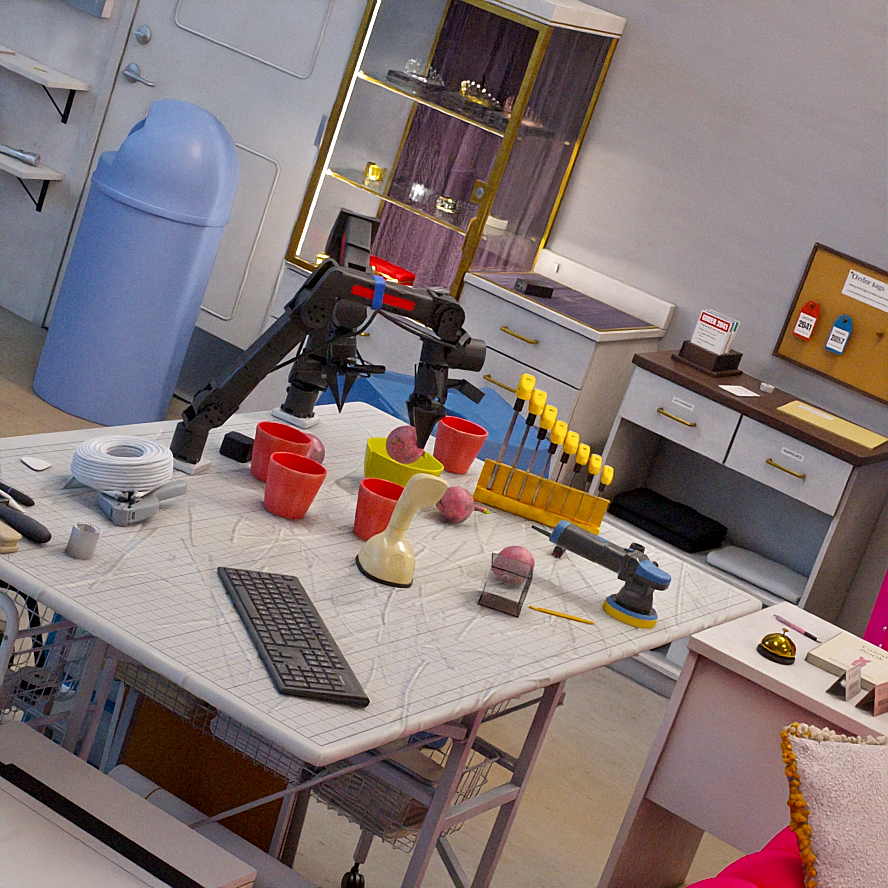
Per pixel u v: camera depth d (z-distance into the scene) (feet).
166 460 12.520
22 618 18.502
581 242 23.175
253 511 13.187
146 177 23.325
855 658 16.222
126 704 14.813
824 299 21.828
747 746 15.652
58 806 11.084
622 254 22.950
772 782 15.576
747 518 22.392
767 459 20.802
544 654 12.496
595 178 23.045
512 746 19.334
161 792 14.408
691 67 22.426
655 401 21.444
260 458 13.719
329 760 10.319
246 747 13.328
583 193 23.125
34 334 26.482
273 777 14.554
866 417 21.757
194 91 25.499
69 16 26.340
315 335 15.061
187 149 23.350
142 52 25.830
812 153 21.849
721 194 22.357
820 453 20.640
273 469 13.183
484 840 17.366
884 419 21.667
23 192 26.874
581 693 21.106
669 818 16.800
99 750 16.664
